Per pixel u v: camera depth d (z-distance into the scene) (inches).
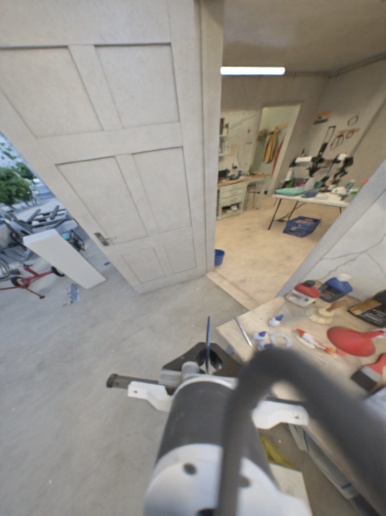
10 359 54.65
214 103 31.54
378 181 16.38
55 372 49.24
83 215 38.11
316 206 134.09
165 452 2.69
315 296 21.39
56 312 70.27
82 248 114.73
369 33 68.87
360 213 18.84
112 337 56.72
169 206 44.00
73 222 186.92
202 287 71.77
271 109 144.98
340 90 107.87
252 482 2.20
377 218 18.24
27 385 47.17
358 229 20.18
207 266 75.19
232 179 113.80
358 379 16.50
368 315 20.78
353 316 22.46
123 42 22.06
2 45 19.57
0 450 36.51
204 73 27.58
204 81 28.31
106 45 22.00
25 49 20.46
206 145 36.19
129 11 20.48
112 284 81.66
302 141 137.70
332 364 18.15
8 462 34.81
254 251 90.28
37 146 27.03
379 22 62.40
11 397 45.10
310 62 88.21
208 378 4.37
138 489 29.88
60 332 61.26
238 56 71.35
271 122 150.35
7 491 31.59
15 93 22.69
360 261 21.85
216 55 26.90
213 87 29.73
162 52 24.00
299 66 91.19
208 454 2.41
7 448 36.64
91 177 33.19
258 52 70.57
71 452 34.88
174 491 2.34
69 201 34.89
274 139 151.55
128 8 20.31
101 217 40.33
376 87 96.36
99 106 25.82
